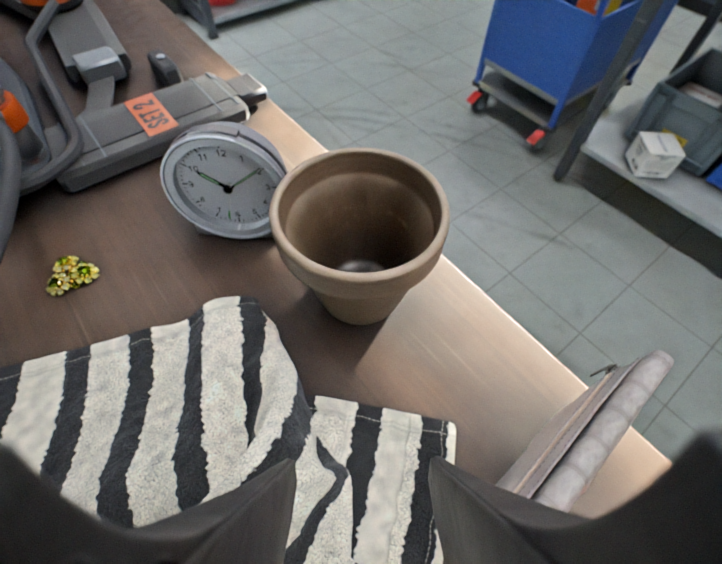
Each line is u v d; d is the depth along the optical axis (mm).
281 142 438
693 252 1523
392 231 317
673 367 1261
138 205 381
